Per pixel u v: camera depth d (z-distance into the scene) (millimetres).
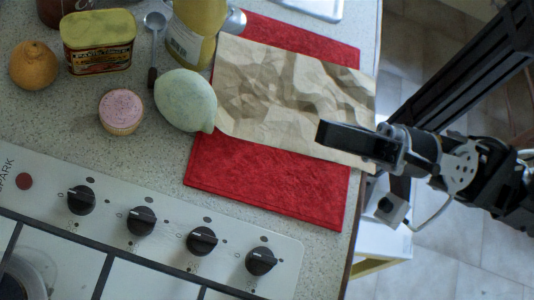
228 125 680
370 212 1045
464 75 638
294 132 677
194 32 635
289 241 624
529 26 460
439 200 1542
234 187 654
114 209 645
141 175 667
